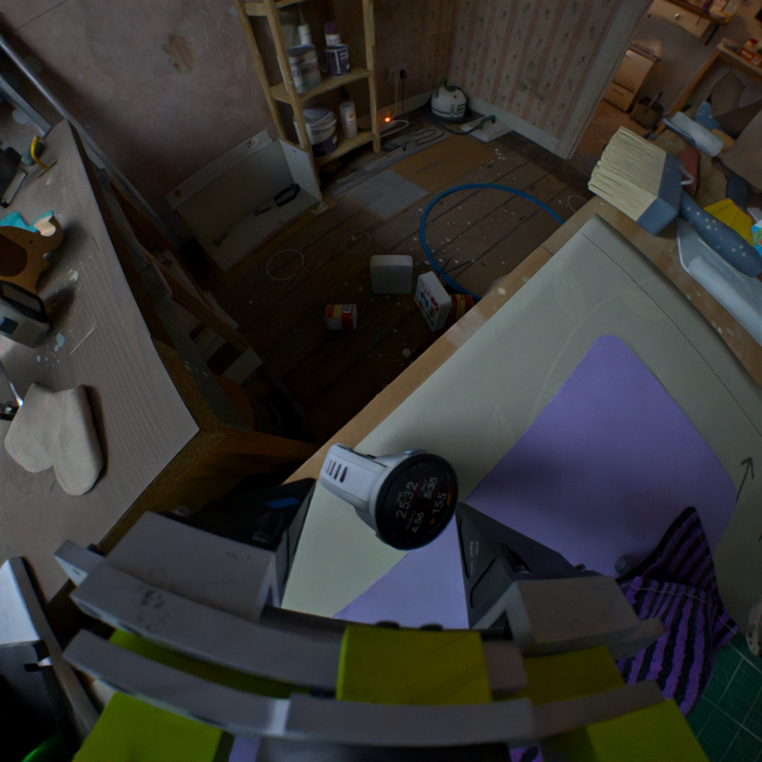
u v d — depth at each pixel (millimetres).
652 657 114
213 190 998
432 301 930
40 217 271
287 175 1210
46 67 369
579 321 196
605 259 212
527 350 191
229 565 60
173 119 748
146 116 670
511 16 869
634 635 61
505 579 77
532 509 161
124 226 438
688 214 207
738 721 100
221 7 537
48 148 361
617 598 66
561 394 179
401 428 180
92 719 111
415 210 1222
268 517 89
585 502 161
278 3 503
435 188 1259
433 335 1058
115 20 398
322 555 161
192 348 374
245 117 944
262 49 739
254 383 1029
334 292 1116
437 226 1194
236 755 115
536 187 1274
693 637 110
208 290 1147
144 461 177
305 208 1224
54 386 196
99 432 183
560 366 188
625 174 199
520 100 1244
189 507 283
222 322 835
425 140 1386
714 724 103
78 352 204
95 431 180
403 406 184
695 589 125
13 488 169
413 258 1149
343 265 1148
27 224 278
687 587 125
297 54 710
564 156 1347
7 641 118
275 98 916
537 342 192
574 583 72
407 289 1072
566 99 1061
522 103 1252
